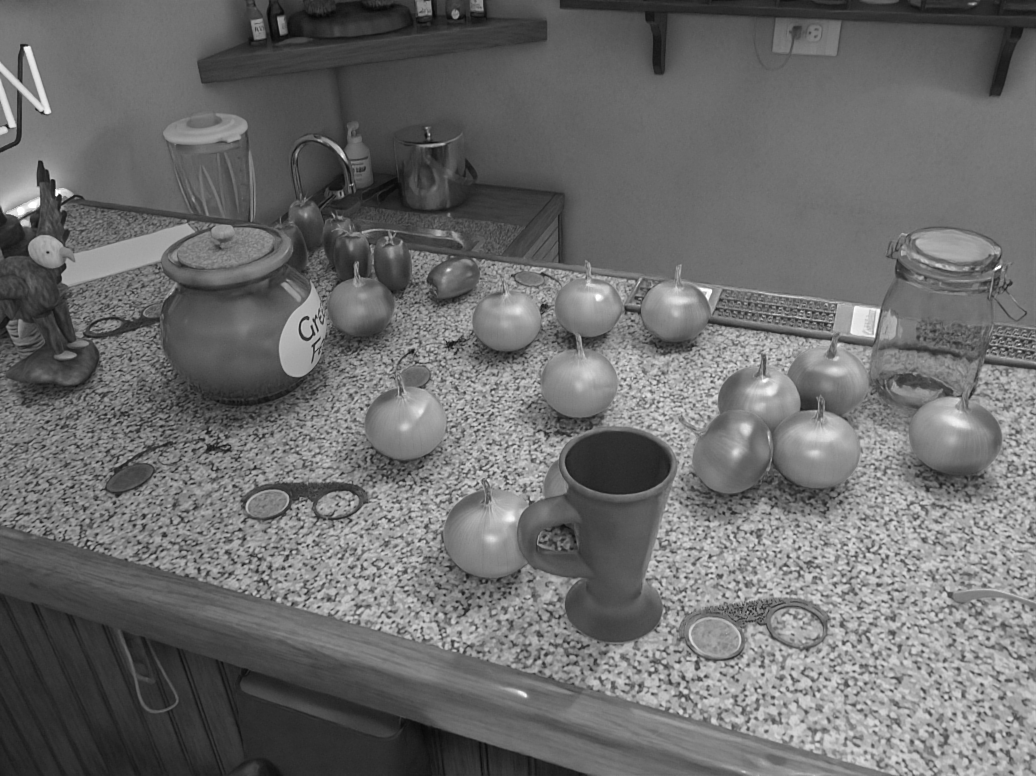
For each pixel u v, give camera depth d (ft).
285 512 2.811
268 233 3.240
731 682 2.237
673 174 6.924
